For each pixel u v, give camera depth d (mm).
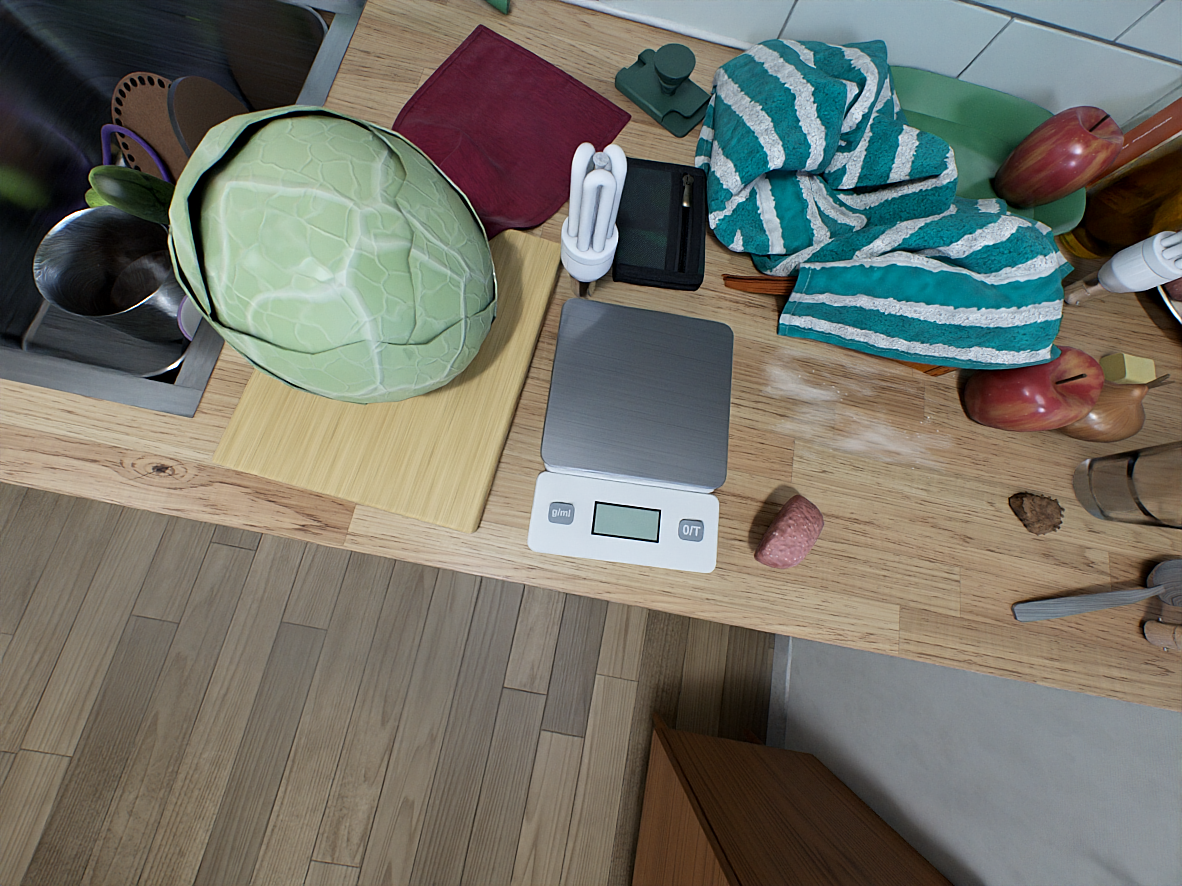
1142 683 300
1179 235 291
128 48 414
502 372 281
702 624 1147
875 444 318
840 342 315
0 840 910
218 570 1057
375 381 192
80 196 464
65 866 912
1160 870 431
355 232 156
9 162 406
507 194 323
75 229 412
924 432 324
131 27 392
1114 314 366
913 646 290
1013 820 559
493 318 243
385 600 1081
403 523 273
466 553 273
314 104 327
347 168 156
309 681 1028
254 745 990
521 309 292
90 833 928
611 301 320
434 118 336
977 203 344
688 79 361
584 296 312
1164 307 373
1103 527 323
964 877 602
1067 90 367
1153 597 315
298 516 267
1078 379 278
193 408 273
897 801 724
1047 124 328
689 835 645
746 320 328
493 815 1009
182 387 275
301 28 363
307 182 150
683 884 632
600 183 200
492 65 352
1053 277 236
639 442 273
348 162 157
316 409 264
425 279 175
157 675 999
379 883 961
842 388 325
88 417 267
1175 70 340
